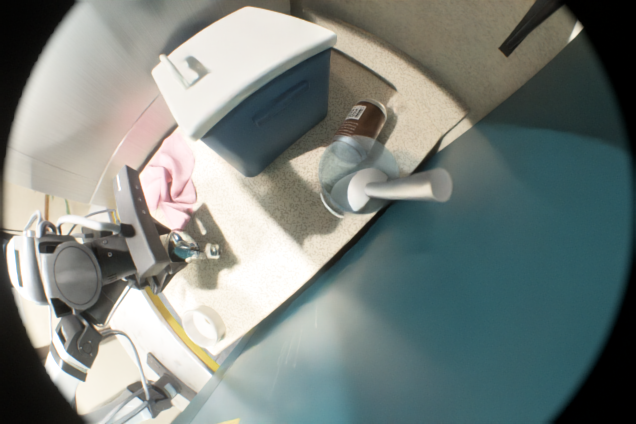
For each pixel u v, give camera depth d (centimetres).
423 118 34.8
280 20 16.6
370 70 35.8
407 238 16.8
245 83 14.8
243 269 30.2
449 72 22.7
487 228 7.3
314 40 15.6
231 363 22.7
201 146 33.8
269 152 29.1
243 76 14.7
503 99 17.0
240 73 14.8
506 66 12.2
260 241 30.9
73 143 10.9
